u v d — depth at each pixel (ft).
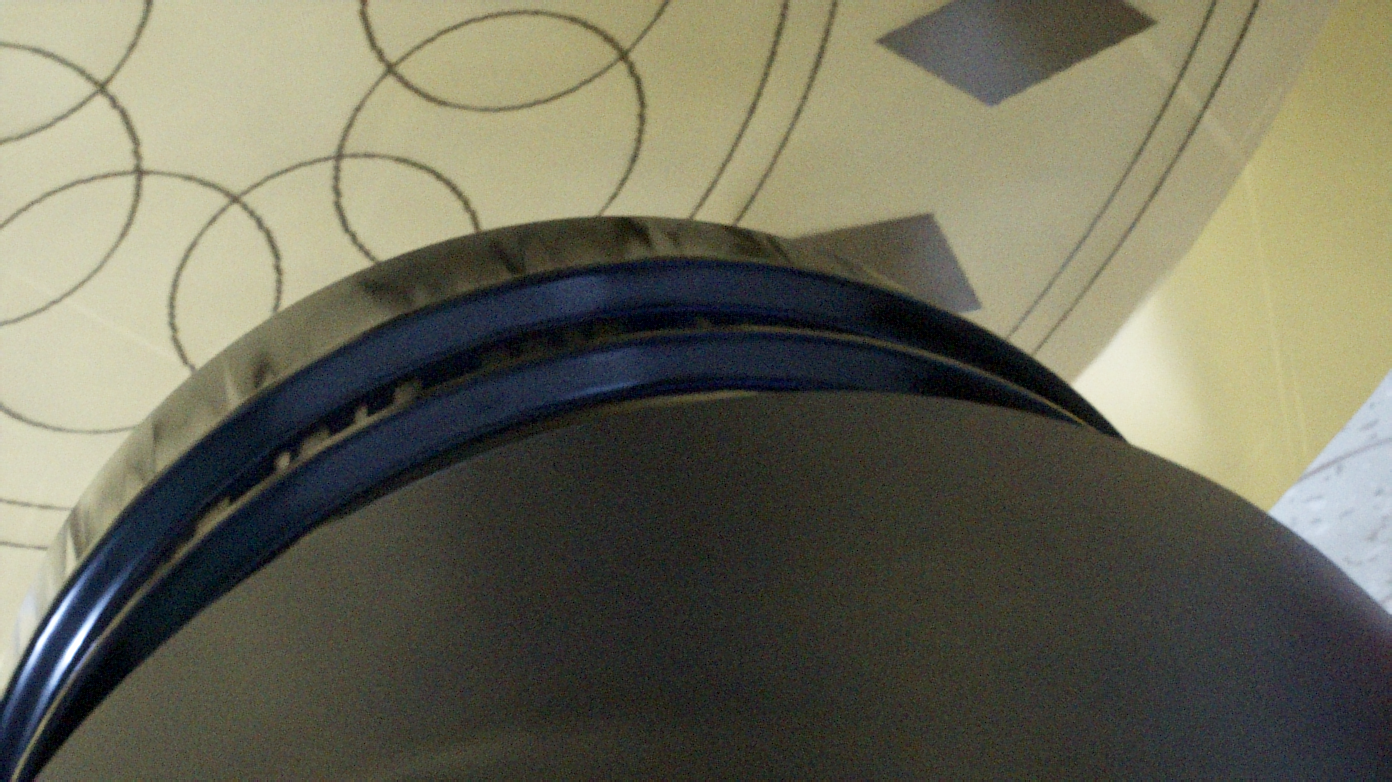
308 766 0.277
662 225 0.405
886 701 0.260
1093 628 0.274
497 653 0.279
